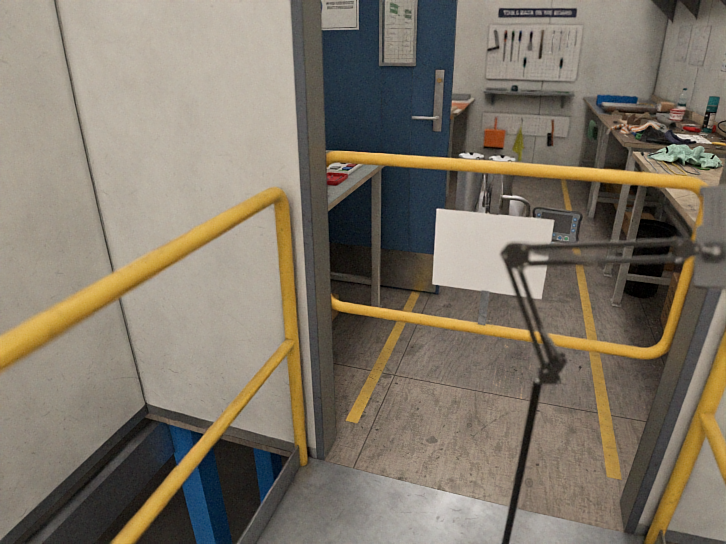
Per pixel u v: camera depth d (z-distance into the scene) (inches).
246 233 57.34
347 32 96.49
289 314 57.67
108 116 56.94
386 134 102.42
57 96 55.09
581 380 84.68
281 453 71.13
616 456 68.57
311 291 57.57
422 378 85.84
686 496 52.84
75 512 63.49
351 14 94.84
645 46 190.97
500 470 66.85
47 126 54.43
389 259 113.96
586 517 59.58
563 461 68.05
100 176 61.02
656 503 54.45
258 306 61.23
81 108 57.74
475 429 74.23
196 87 51.78
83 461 65.58
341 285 119.06
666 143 106.31
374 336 98.30
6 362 24.01
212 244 59.61
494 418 76.37
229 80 50.27
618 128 123.49
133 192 60.33
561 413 77.12
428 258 110.76
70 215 59.14
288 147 51.23
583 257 32.97
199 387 71.07
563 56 201.31
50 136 54.99
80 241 61.09
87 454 66.16
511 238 53.54
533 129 216.73
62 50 54.76
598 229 153.96
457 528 58.70
